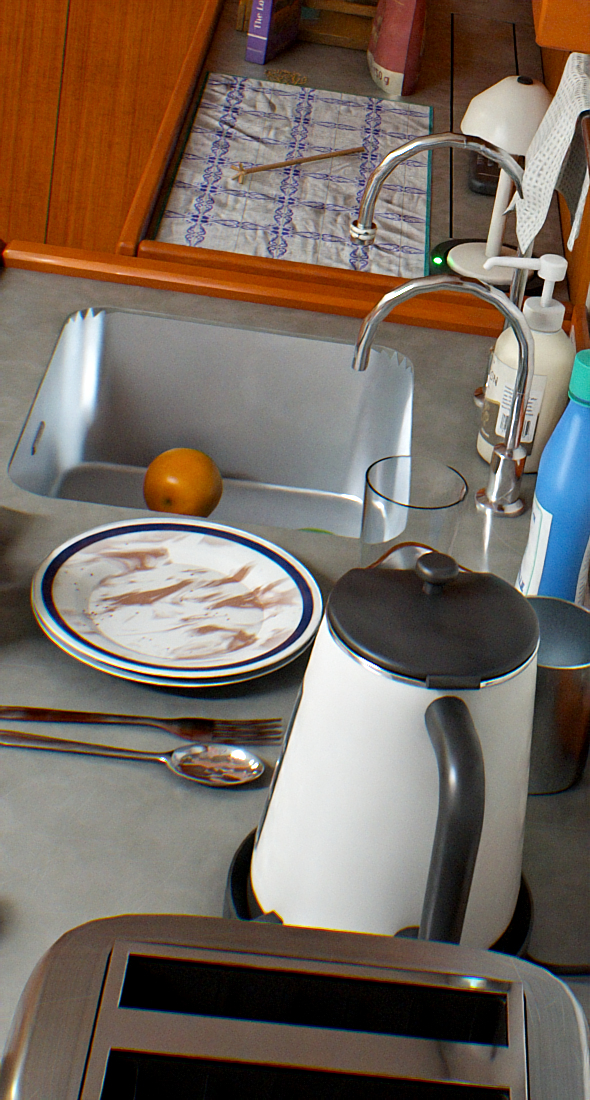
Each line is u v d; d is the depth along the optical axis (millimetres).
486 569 1645
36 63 3222
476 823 1083
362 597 1174
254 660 1435
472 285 1657
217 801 1336
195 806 1328
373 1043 916
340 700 1150
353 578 1193
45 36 3207
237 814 1328
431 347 1981
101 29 3207
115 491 1954
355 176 2371
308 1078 899
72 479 1959
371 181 1812
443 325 2018
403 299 1658
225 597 1523
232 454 1994
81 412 1960
